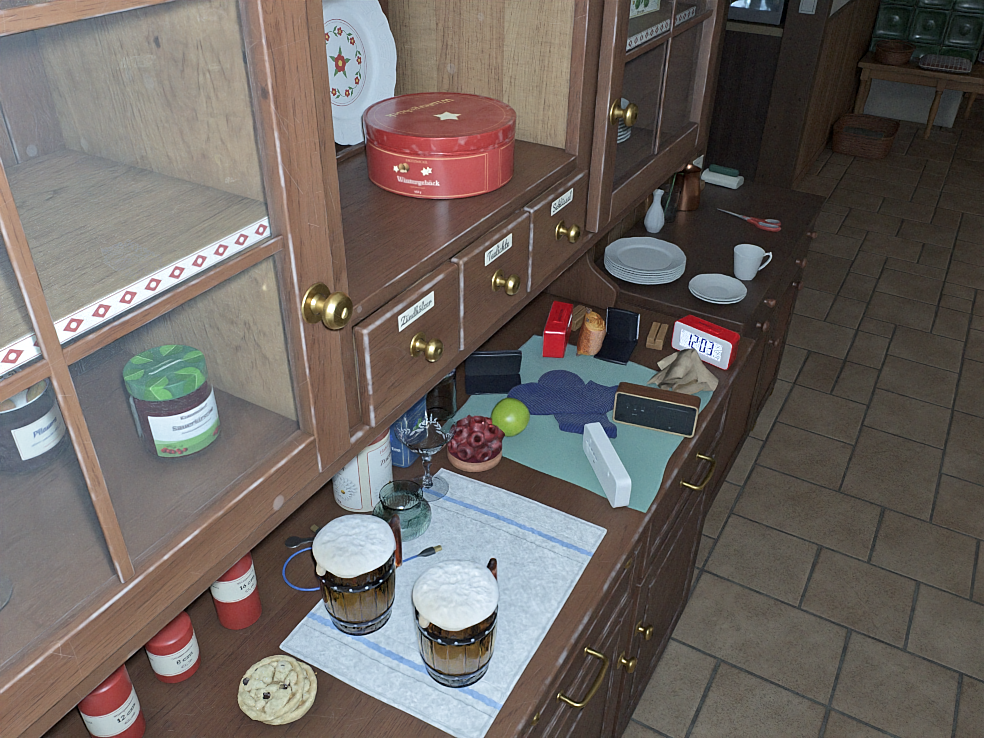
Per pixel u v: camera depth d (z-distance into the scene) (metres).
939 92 5.584
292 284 0.660
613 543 1.289
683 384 1.606
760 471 2.811
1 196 0.436
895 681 2.133
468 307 0.937
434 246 0.883
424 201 0.984
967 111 6.125
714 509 2.654
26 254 0.458
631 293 2.129
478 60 1.148
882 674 2.150
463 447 1.403
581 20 1.032
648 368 1.696
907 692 2.106
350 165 1.080
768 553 2.499
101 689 0.929
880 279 3.993
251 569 1.113
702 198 2.661
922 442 2.955
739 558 2.481
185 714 1.035
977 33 5.624
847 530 2.584
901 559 2.485
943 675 2.149
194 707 1.043
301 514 1.332
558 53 1.085
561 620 1.165
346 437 0.787
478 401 1.593
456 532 1.301
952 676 2.147
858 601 2.350
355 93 1.140
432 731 1.022
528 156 1.117
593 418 1.537
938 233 4.448
